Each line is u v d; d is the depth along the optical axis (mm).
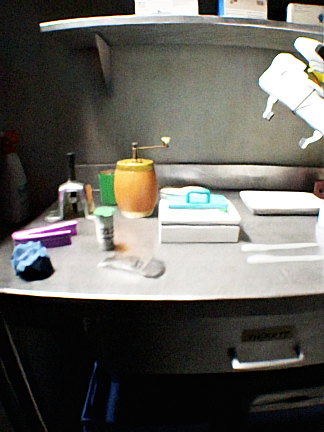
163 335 457
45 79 869
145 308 419
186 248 563
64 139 932
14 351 478
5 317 452
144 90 882
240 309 419
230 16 653
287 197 840
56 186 982
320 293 411
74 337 1142
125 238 608
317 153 932
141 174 683
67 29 617
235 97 884
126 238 608
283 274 464
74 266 497
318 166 946
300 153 934
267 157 941
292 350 469
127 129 921
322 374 757
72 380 1069
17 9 793
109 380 1049
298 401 722
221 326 450
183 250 555
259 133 918
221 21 605
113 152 944
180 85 876
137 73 865
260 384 751
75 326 452
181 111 901
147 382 1047
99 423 744
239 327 451
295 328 451
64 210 731
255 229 647
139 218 718
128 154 946
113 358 476
